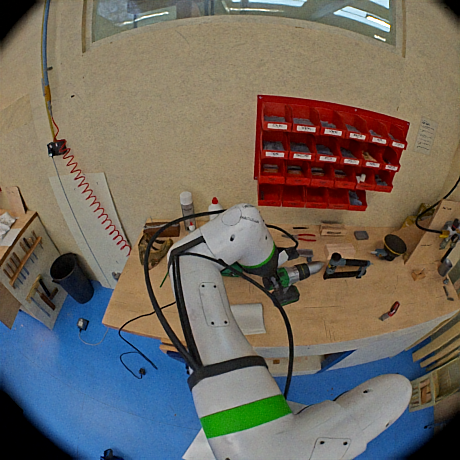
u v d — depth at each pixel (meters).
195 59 0.757
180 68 0.781
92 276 1.851
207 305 0.338
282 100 0.849
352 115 0.847
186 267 0.399
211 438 0.164
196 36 0.688
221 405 0.193
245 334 0.776
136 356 1.366
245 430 0.161
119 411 0.954
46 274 1.429
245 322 0.814
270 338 0.763
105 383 1.116
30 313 1.227
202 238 0.432
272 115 0.866
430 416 0.649
